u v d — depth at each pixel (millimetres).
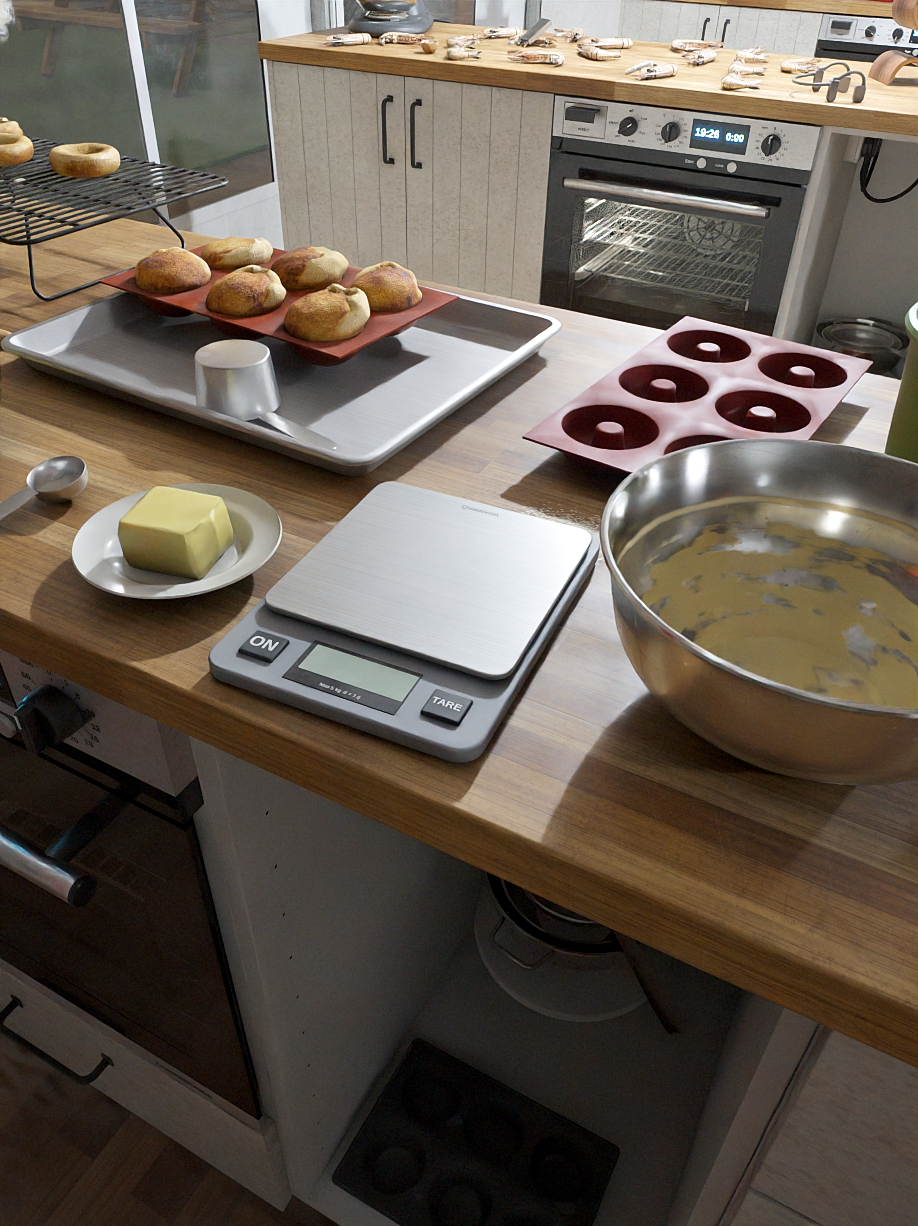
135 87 2766
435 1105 1138
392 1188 1065
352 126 2428
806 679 527
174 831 651
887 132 1869
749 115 1968
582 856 432
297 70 2416
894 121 1852
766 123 1973
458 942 1298
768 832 445
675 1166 1090
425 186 2421
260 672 506
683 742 490
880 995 382
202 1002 810
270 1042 843
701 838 442
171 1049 925
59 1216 1123
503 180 2313
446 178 2382
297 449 683
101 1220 1120
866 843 441
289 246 2725
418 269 2563
